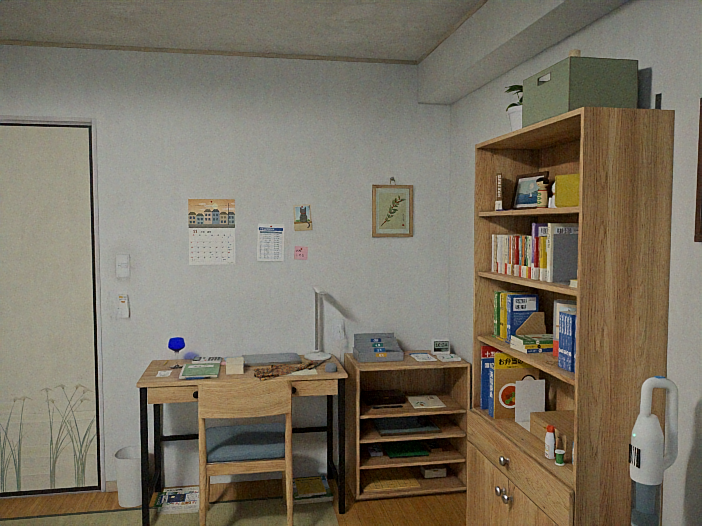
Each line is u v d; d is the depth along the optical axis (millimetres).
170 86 3282
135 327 3323
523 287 2518
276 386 2681
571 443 1967
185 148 3315
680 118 1706
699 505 1651
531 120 1990
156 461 3326
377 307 3561
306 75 3408
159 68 3266
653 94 1816
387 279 3562
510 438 2163
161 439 3328
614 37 2002
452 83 3038
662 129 1722
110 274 3284
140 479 3165
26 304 3241
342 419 3057
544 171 2282
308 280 3479
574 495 1747
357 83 3462
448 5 2629
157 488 3335
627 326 1739
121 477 3139
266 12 2715
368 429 3359
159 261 3325
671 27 1737
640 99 1875
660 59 1784
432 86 3257
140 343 3333
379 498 3256
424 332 3622
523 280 2077
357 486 3188
